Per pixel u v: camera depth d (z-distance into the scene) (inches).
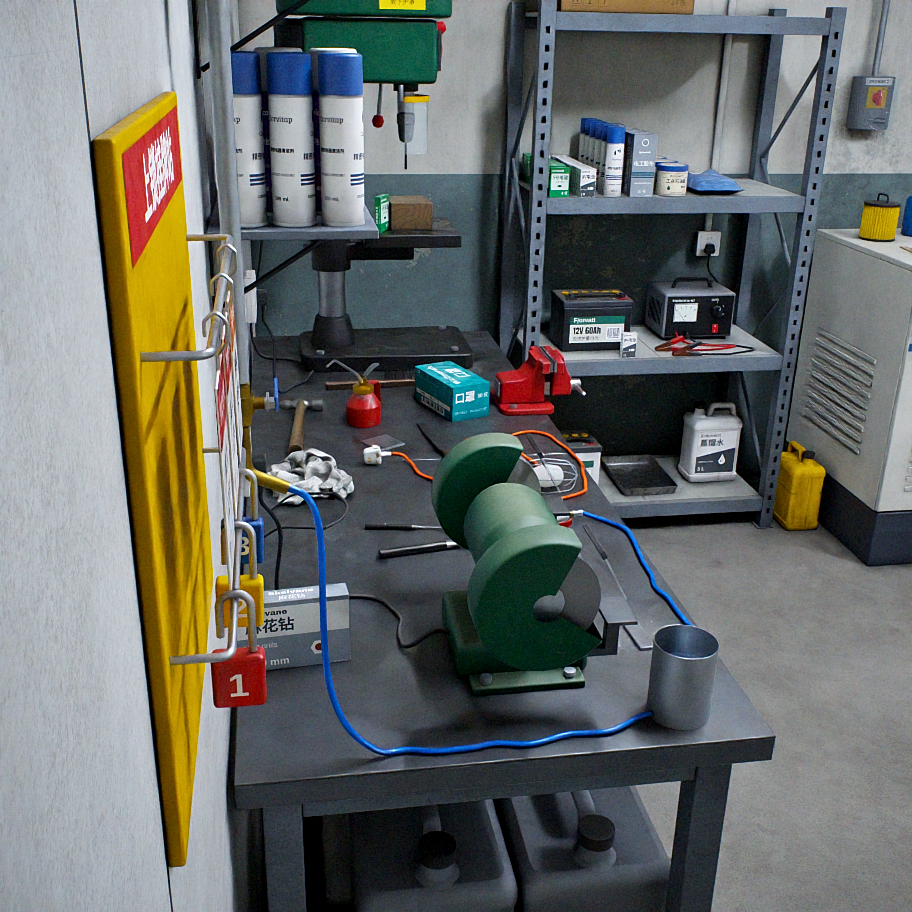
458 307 151.40
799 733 107.55
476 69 139.57
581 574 52.98
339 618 59.17
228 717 54.72
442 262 148.57
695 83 144.89
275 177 52.82
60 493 16.74
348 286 147.69
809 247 136.82
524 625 52.77
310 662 59.77
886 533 139.91
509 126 140.52
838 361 146.38
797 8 143.32
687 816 58.03
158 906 25.76
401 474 85.54
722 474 154.72
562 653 53.78
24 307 14.92
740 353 142.87
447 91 140.02
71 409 17.89
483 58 139.19
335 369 110.01
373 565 71.07
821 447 152.07
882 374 135.78
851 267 142.00
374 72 101.87
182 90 43.34
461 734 54.30
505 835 66.17
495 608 52.12
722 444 152.87
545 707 56.60
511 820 65.99
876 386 137.27
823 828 94.77
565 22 121.61
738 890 87.73
